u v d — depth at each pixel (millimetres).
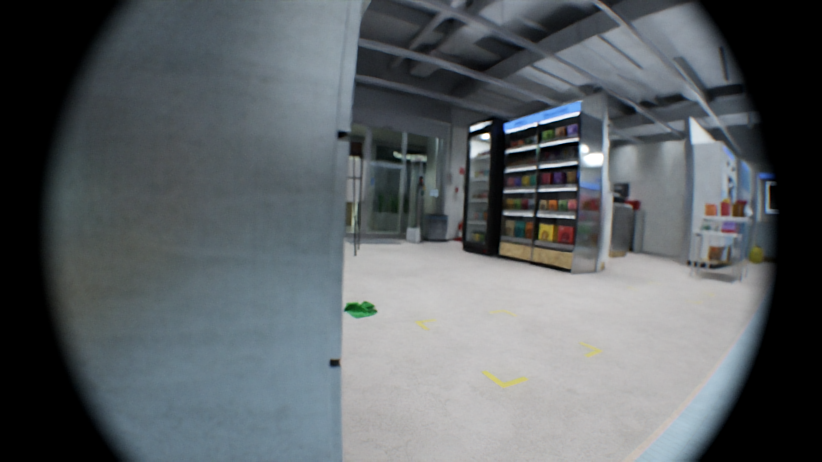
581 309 1775
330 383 311
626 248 4828
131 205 205
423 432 692
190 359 232
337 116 274
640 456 533
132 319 209
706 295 2035
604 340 1273
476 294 2095
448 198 6459
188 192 225
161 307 220
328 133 272
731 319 1392
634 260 4395
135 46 190
